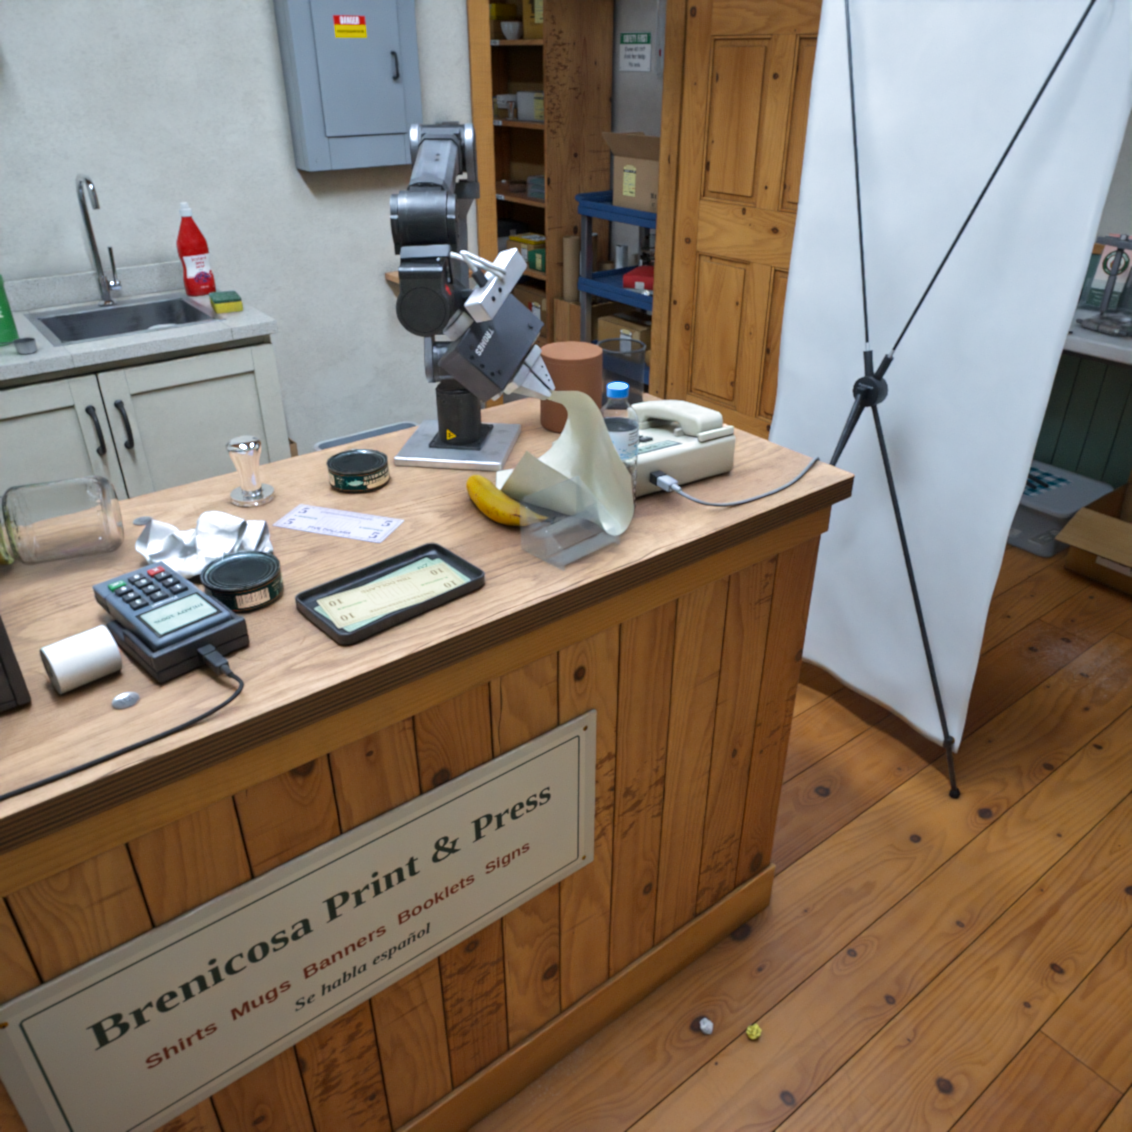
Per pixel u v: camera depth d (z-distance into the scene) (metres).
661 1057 1.500
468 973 1.252
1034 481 3.053
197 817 0.874
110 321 2.244
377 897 1.068
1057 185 1.460
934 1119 1.412
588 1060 1.495
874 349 1.848
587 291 4.233
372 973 1.116
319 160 2.450
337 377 2.832
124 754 0.789
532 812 1.188
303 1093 1.135
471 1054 1.337
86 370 1.962
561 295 4.701
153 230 2.354
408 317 0.973
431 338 1.296
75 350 1.922
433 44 2.611
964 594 1.820
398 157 2.580
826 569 2.121
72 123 2.159
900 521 1.814
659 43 4.054
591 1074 1.475
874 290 1.798
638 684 1.232
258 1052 1.046
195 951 0.930
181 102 2.280
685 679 1.298
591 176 4.528
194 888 0.905
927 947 1.683
